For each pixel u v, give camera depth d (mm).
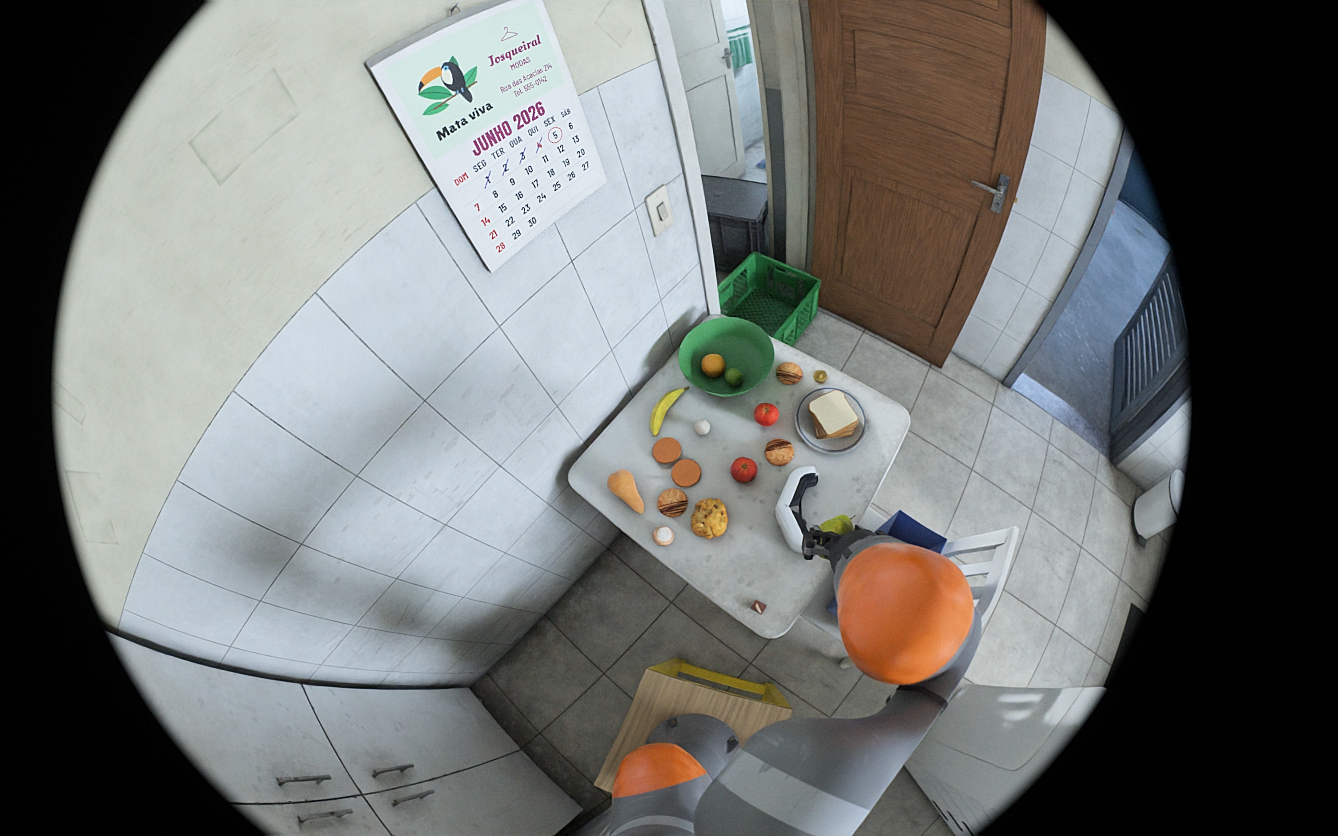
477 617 1217
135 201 206
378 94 404
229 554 492
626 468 1092
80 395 202
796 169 1562
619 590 1578
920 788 747
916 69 816
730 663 1309
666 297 1137
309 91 330
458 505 920
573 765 1188
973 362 1621
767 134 1620
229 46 204
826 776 174
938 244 1260
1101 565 856
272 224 389
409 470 767
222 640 498
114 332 240
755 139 3185
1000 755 411
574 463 1140
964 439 1471
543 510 1198
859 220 1486
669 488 1031
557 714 1330
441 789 707
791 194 1692
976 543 719
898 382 1721
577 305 905
